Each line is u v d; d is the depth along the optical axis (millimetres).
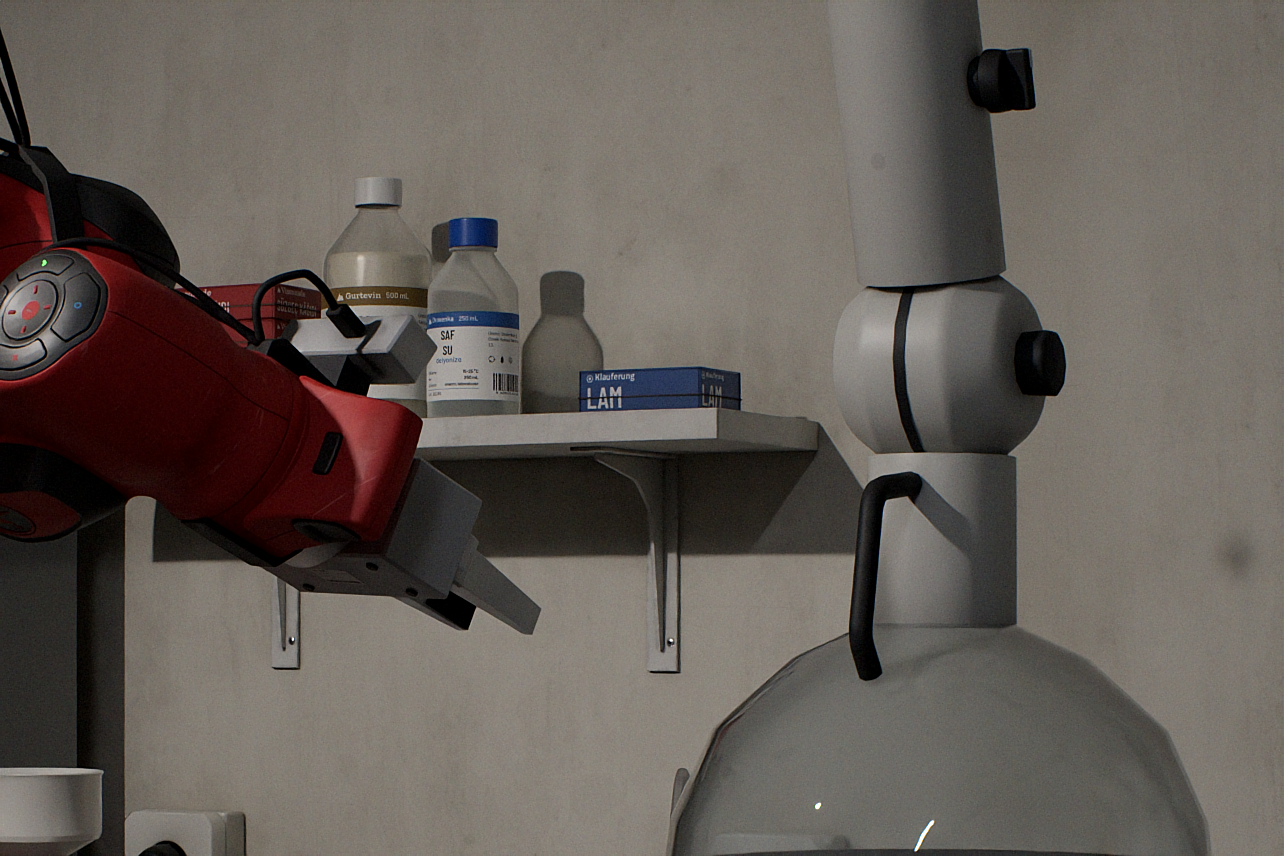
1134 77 2052
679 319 2240
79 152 2520
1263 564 2018
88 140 2515
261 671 2437
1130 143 2056
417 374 1555
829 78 2171
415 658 2363
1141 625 2064
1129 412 2064
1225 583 2032
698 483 2235
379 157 2369
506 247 2313
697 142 2228
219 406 1474
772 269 2200
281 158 2416
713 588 2232
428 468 1551
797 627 2198
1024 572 2107
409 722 2367
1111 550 2074
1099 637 2080
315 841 2415
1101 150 2067
